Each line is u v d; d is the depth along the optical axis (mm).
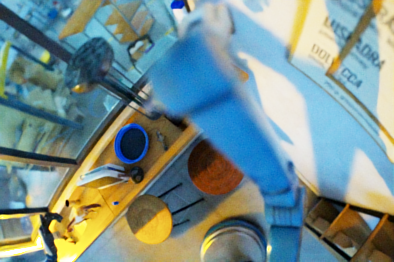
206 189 929
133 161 753
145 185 732
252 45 560
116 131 810
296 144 968
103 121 788
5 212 519
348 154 541
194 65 145
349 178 649
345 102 368
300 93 560
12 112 1207
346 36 229
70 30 1351
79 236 768
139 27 2073
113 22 1928
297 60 419
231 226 1332
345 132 476
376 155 381
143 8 2532
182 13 526
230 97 174
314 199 1347
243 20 475
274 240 383
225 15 249
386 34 145
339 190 856
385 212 472
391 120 245
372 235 456
